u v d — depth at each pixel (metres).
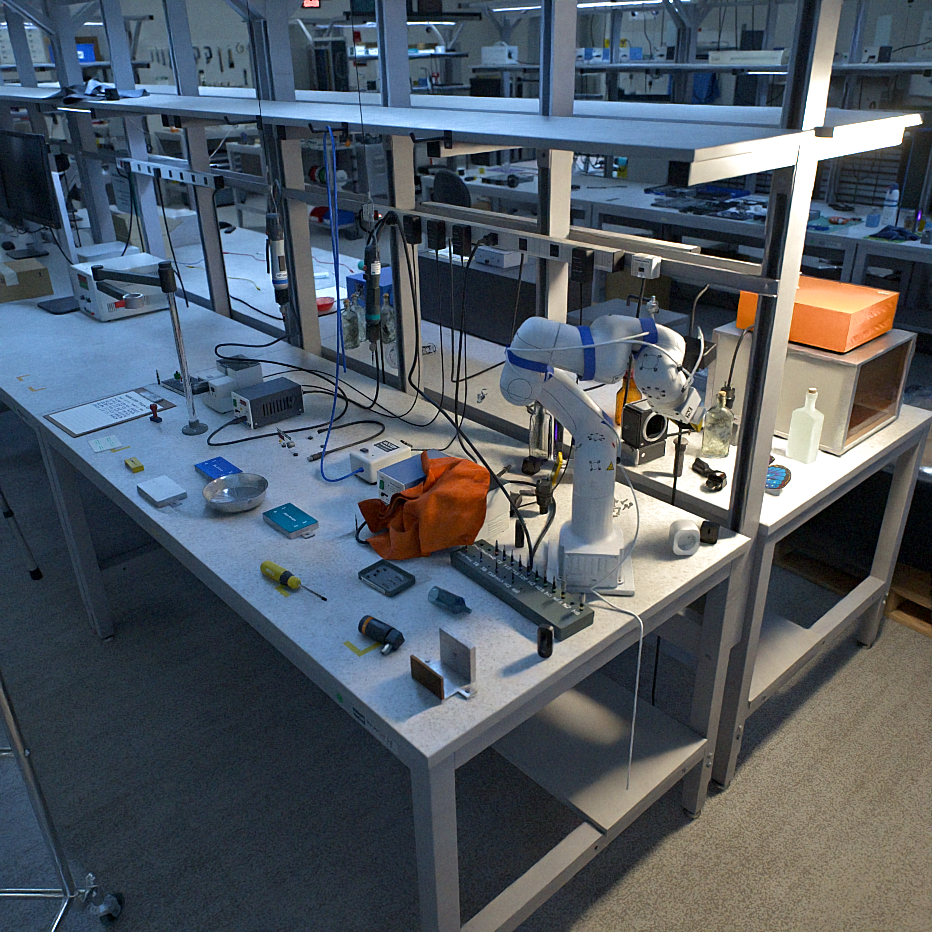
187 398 2.298
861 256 4.437
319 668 1.451
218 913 1.925
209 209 3.250
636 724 2.038
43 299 3.650
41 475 3.955
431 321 3.238
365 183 8.674
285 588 1.651
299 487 2.031
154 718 2.494
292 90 2.621
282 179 2.729
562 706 2.099
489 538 1.803
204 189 3.211
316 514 1.912
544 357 1.465
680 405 1.526
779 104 10.479
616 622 1.532
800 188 1.491
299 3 2.548
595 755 1.952
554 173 1.882
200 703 2.547
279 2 2.505
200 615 2.945
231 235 4.835
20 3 3.591
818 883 1.962
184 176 3.130
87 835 2.125
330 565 1.721
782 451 2.153
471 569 1.653
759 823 2.115
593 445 1.538
